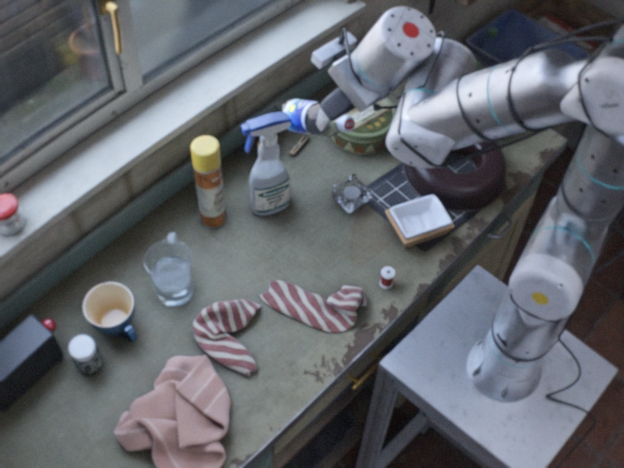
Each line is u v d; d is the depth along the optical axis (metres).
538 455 1.386
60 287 1.563
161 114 1.603
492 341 1.387
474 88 1.060
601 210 1.098
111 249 1.629
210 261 1.618
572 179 1.105
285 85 1.865
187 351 1.484
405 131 1.165
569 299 1.142
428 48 1.183
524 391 1.451
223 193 1.617
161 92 1.646
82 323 1.512
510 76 1.000
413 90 1.201
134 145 1.546
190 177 1.738
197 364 1.441
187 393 1.377
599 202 1.084
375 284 1.595
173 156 1.681
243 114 1.799
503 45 2.737
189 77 1.678
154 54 3.158
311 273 1.607
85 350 1.391
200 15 2.985
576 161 1.087
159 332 1.508
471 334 1.553
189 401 1.370
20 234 1.398
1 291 1.466
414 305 1.595
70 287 1.565
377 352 1.687
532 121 1.006
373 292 1.582
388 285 1.580
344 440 2.201
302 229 1.677
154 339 1.498
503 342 1.344
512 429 1.421
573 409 1.447
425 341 1.541
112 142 1.551
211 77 1.679
